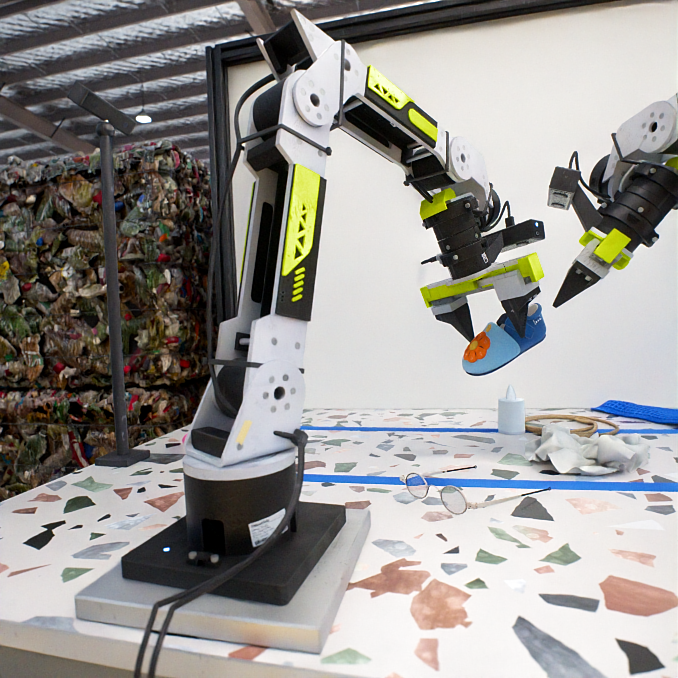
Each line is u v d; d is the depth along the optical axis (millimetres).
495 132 1010
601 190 610
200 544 358
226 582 322
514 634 296
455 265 615
